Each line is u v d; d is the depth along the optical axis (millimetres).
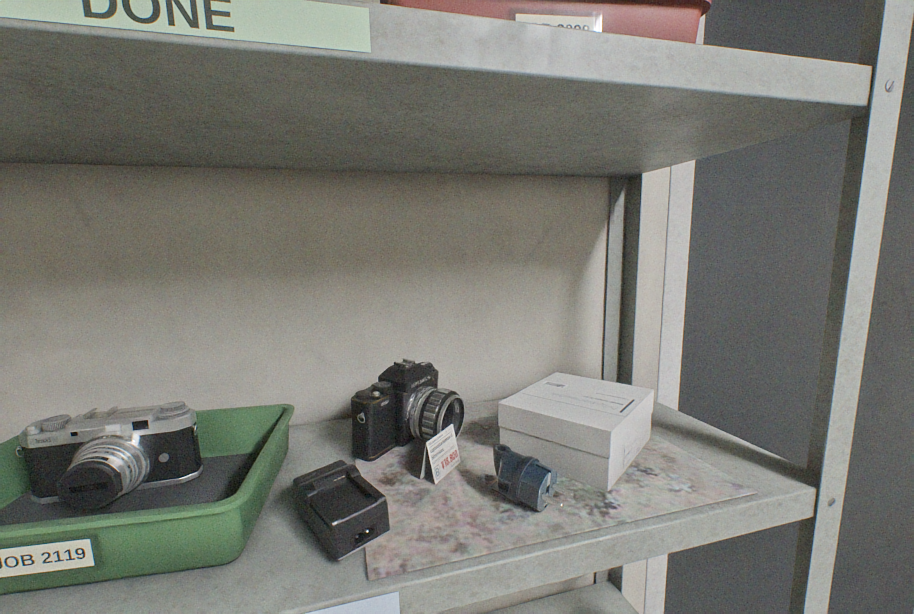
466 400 624
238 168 498
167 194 483
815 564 391
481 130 363
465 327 606
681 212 674
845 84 317
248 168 501
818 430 402
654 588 787
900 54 323
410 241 565
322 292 545
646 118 342
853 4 721
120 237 477
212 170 491
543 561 310
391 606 281
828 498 382
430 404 451
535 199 604
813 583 395
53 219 458
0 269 453
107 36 196
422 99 286
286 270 529
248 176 502
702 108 321
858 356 363
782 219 752
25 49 205
